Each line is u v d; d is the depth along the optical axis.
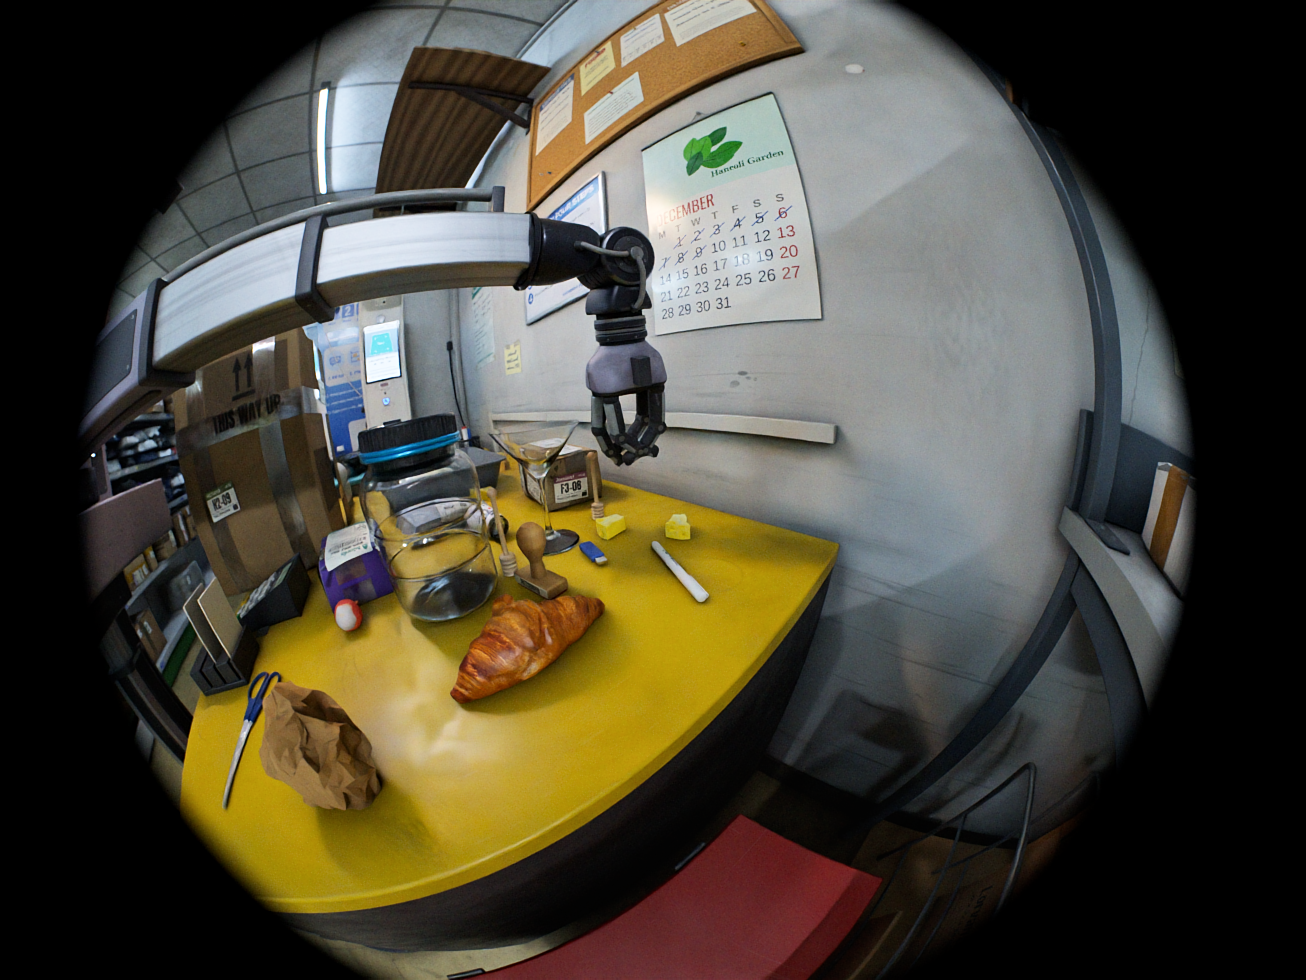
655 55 0.229
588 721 0.182
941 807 0.222
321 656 0.196
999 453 0.207
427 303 1.420
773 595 0.300
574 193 0.563
